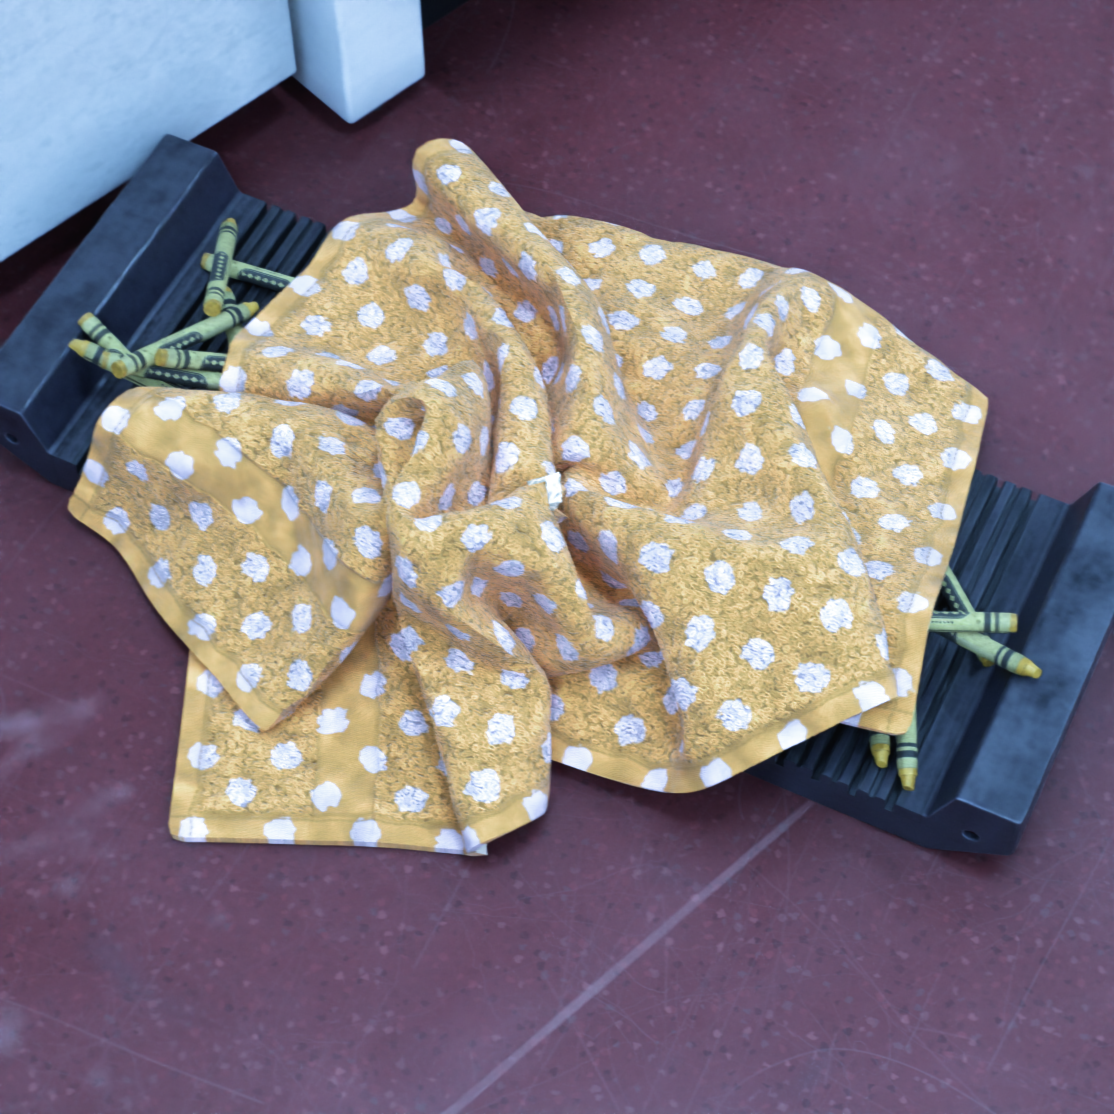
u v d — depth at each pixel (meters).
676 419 1.141
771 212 1.260
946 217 1.258
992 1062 1.017
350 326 1.165
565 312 1.122
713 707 1.039
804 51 1.320
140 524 1.142
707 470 1.092
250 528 1.110
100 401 1.168
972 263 1.241
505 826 1.052
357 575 1.067
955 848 1.058
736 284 1.208
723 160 1.279
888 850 1.068
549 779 1.070
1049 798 1.081
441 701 1.061
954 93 1.303
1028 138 1.286
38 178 1.184
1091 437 1.184
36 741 1.099
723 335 1.179
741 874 1.063
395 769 1.085
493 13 1.336
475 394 1.077
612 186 1.270
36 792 1.086
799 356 1.157
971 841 1.047
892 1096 1.009
